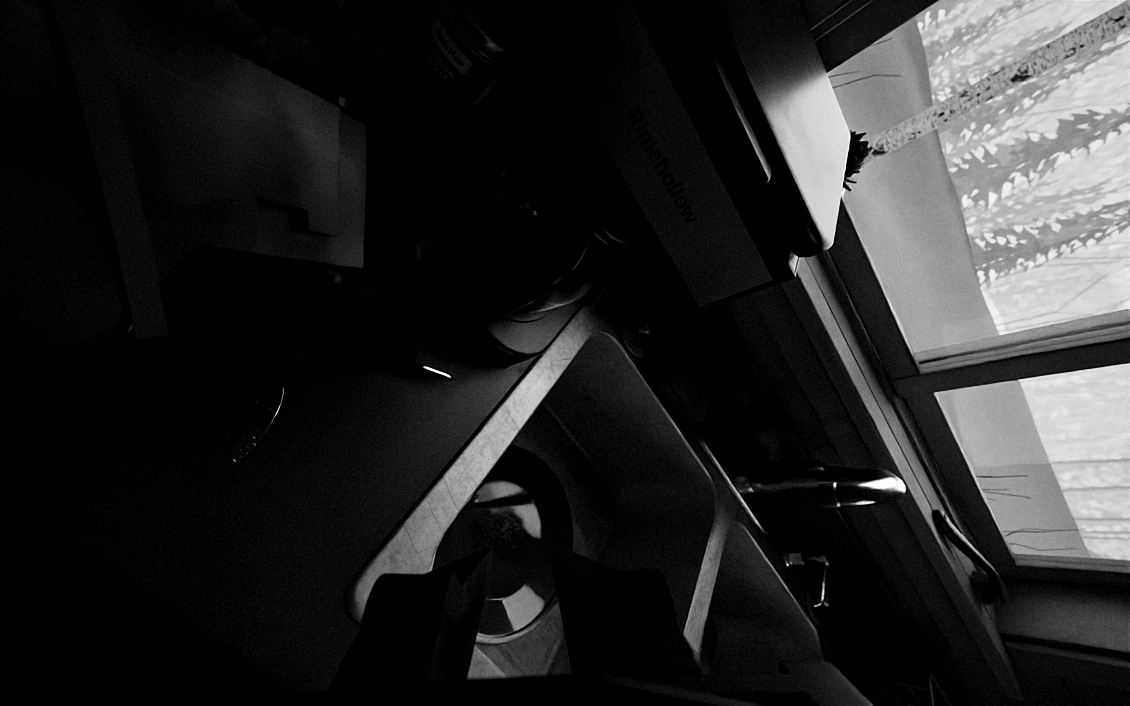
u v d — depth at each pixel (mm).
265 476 328
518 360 480
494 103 552
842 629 958
